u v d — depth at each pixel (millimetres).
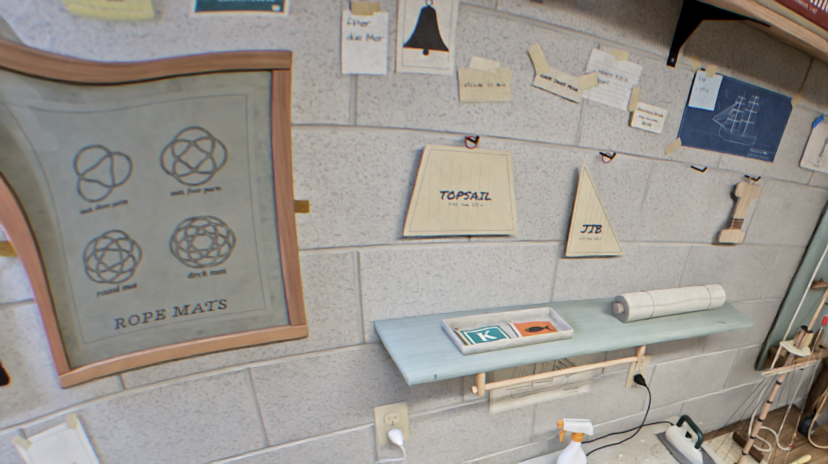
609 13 827
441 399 1143
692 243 1382
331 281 811
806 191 1558
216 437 814
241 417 831
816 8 816
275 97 569
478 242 965
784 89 1220
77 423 592
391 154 750
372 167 743
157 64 415
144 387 669
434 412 1151
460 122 792
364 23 595
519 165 916
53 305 469
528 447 1462
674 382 1764
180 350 672
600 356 1425
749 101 1174
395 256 865
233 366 771
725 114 1155
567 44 820
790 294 1842
